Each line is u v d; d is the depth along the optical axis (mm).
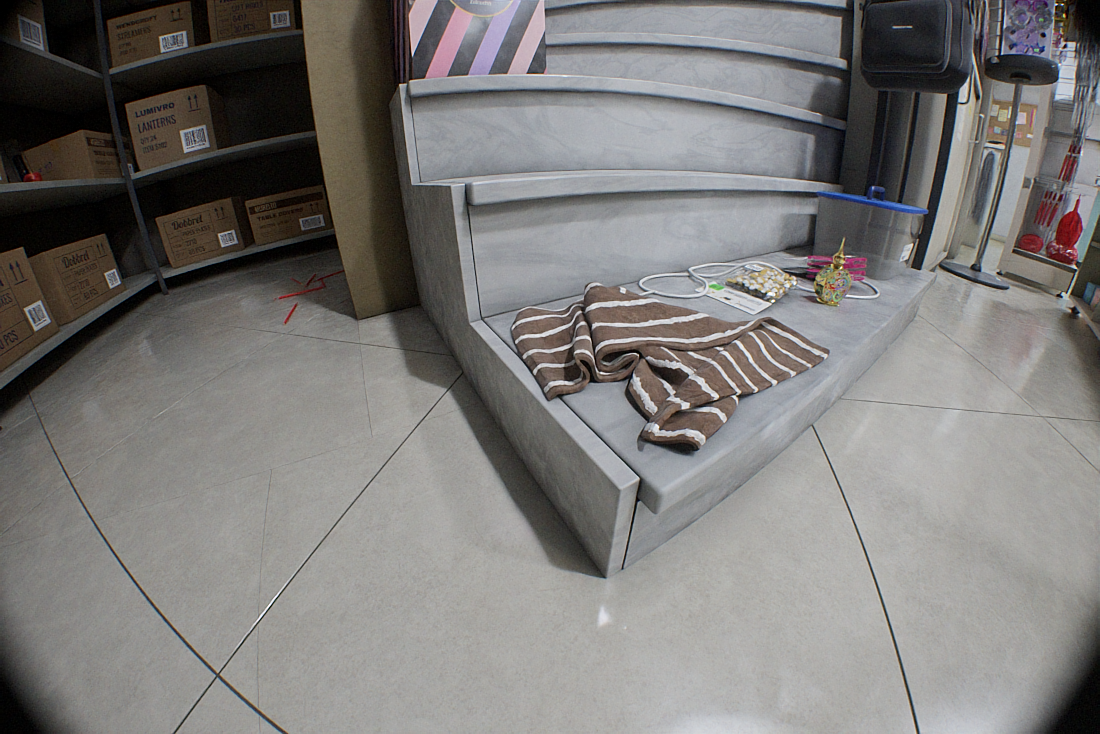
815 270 612
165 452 448
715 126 756
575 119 684
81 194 982
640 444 276
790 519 340
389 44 660
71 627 180
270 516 365
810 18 730
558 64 872
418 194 618
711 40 777
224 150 1368
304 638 246
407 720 198
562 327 439
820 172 885
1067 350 559
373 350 748
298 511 376
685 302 534
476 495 408
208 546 315
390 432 511
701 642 246
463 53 585
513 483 423
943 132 562
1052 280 1002
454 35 561
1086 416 344
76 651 163
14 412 509
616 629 265
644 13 883
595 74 878
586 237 541
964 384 504
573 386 342
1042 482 276
